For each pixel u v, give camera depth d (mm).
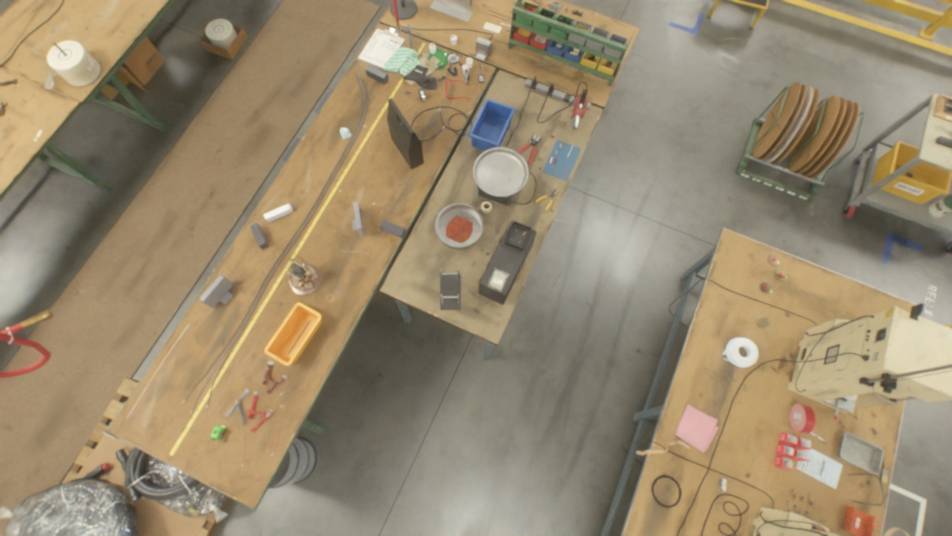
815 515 2881
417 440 3714
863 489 2927
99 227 4234
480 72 3692
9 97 3589
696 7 5031
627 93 4702
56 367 3860
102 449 3562
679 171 4444
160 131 4533
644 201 4348
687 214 4312
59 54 3510
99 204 4301
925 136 3612
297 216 3316
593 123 3560
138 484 3246
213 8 4982
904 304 3281
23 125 3518
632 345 3950
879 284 4125
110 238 4198
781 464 2904
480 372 3875
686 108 4653
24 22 3815
